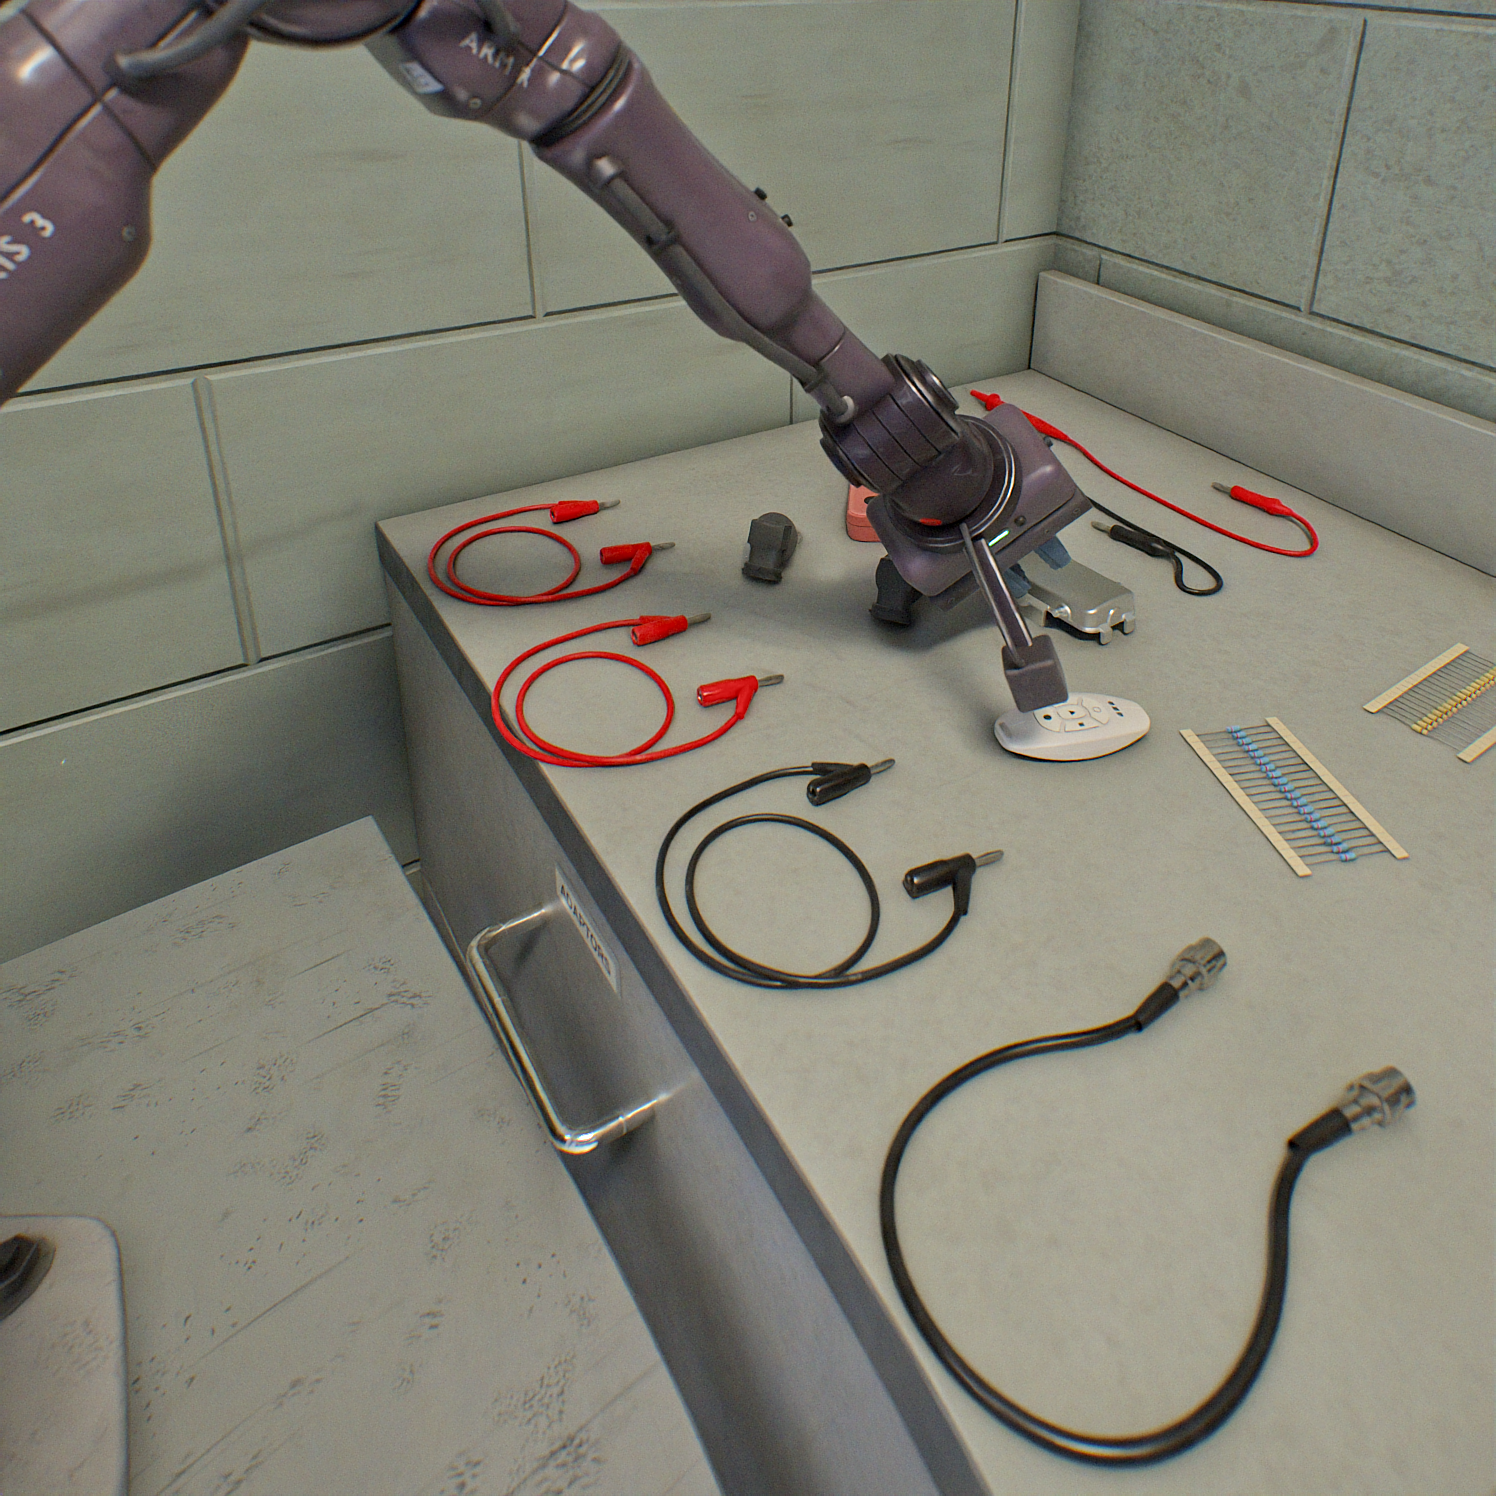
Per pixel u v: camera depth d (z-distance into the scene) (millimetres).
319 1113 590
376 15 352
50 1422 457
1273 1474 352
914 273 1009
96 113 330
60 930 809
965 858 532
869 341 1007
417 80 381
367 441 806
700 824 561
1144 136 978
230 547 783
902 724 629
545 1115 540
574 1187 558
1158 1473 349
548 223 823
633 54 420
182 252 712
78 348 701
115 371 714
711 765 597
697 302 459
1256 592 759
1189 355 950
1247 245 916
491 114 393
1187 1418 355
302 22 341
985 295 1061
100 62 329
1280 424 893
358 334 780
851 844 551
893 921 511
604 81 406
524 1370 497
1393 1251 401
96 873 808
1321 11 832
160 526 756
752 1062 451
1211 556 799
